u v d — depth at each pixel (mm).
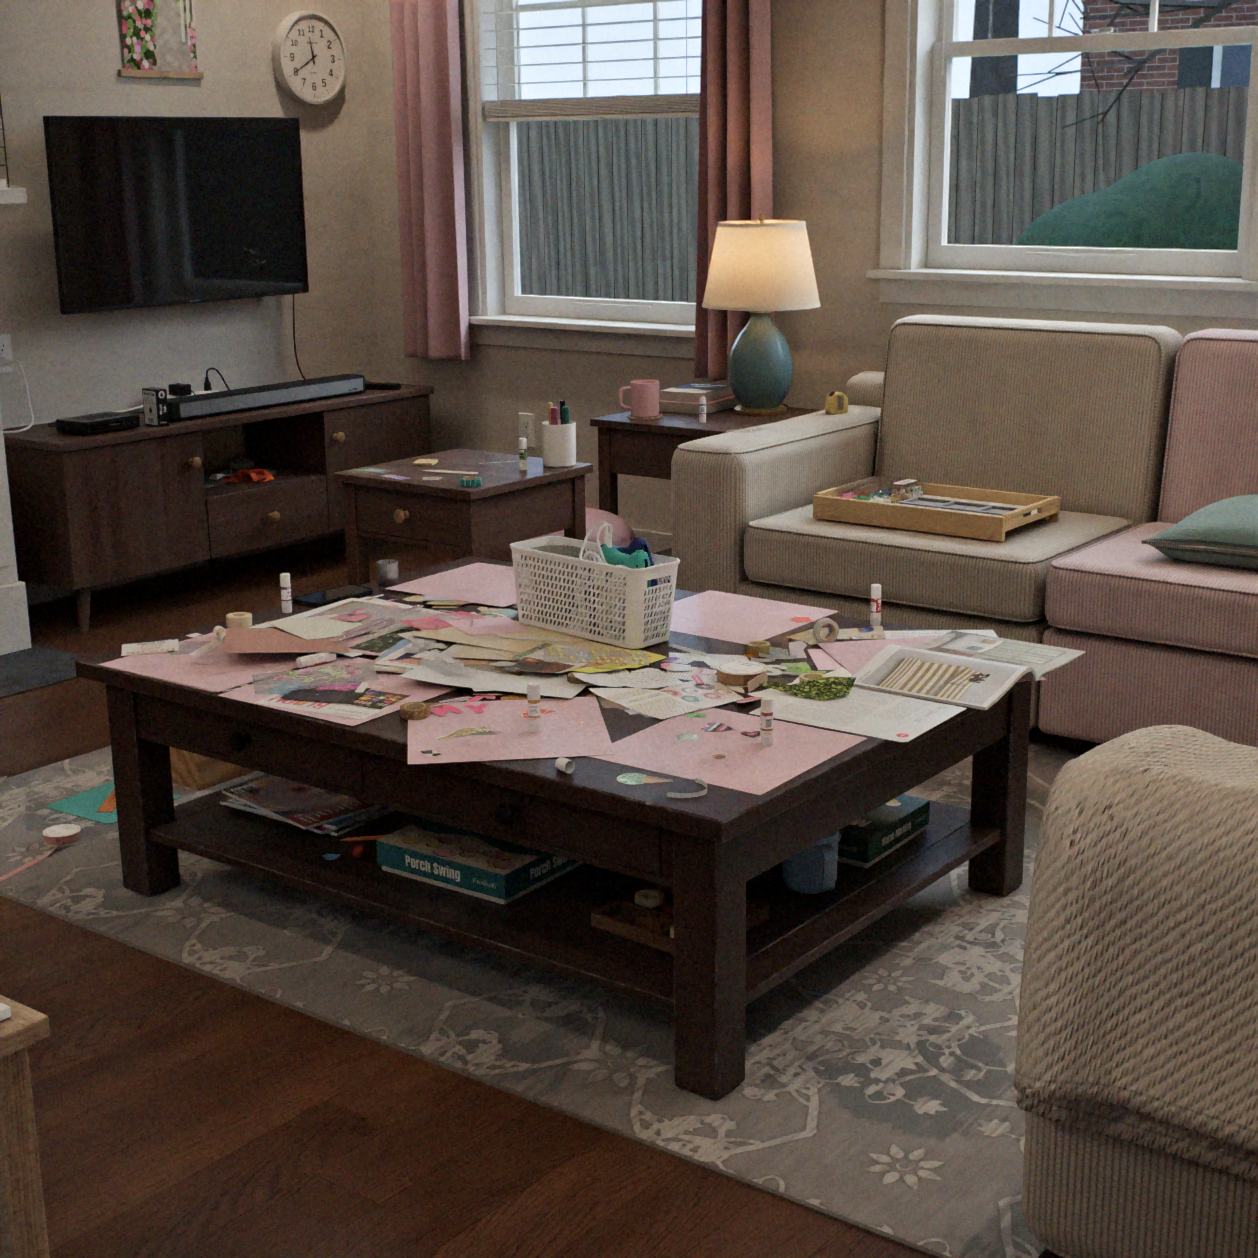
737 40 5237
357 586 3743
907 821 3184
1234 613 3705
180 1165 2467
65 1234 2312
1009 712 3200
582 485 4518
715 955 2537
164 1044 2803
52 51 5360
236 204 5796
